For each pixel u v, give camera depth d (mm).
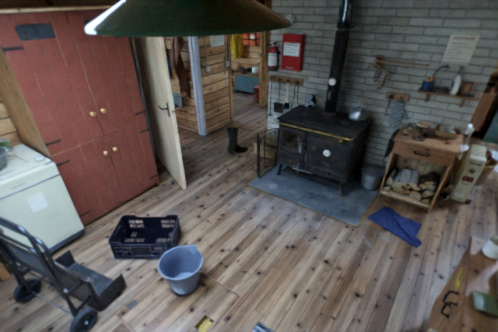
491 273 1356
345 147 2794
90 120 2433
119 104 2597
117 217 2889
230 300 2088
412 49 2693
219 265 2360
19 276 1962
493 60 2403
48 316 2002
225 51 4313
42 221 2301
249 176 3508
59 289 1701
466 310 1201
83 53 2220
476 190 3200
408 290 2139
